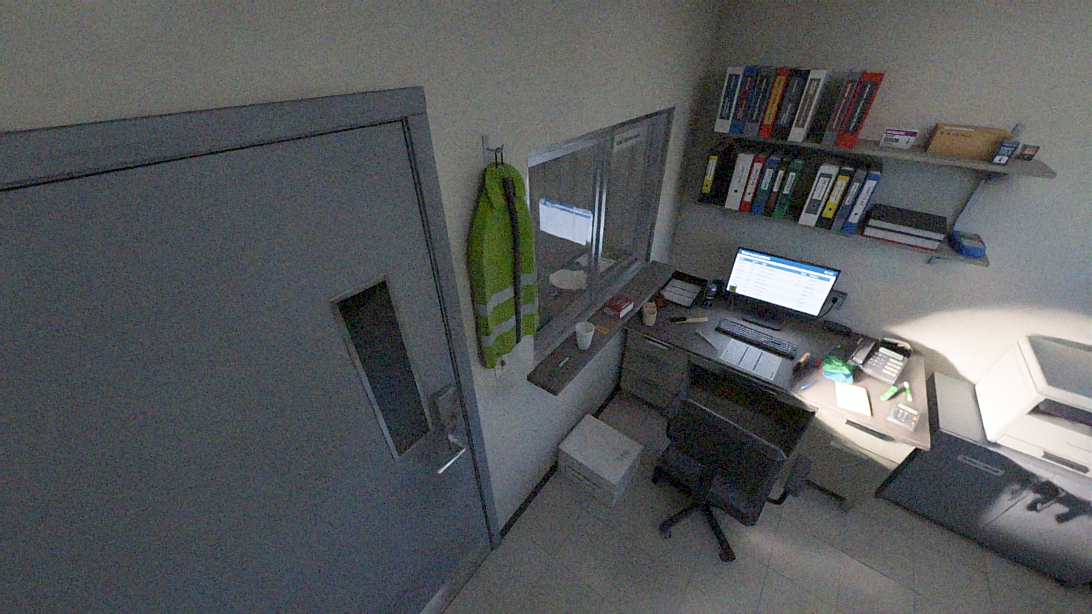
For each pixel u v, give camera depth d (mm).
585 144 1475
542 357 1737
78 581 634
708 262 2676
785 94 1767
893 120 1800
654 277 2319
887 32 1679
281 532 925
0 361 489
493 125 1019
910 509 2182
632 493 2276
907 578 1916
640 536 2080
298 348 803
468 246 1100
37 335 507
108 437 602
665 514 2176
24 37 422
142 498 668
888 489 2156
